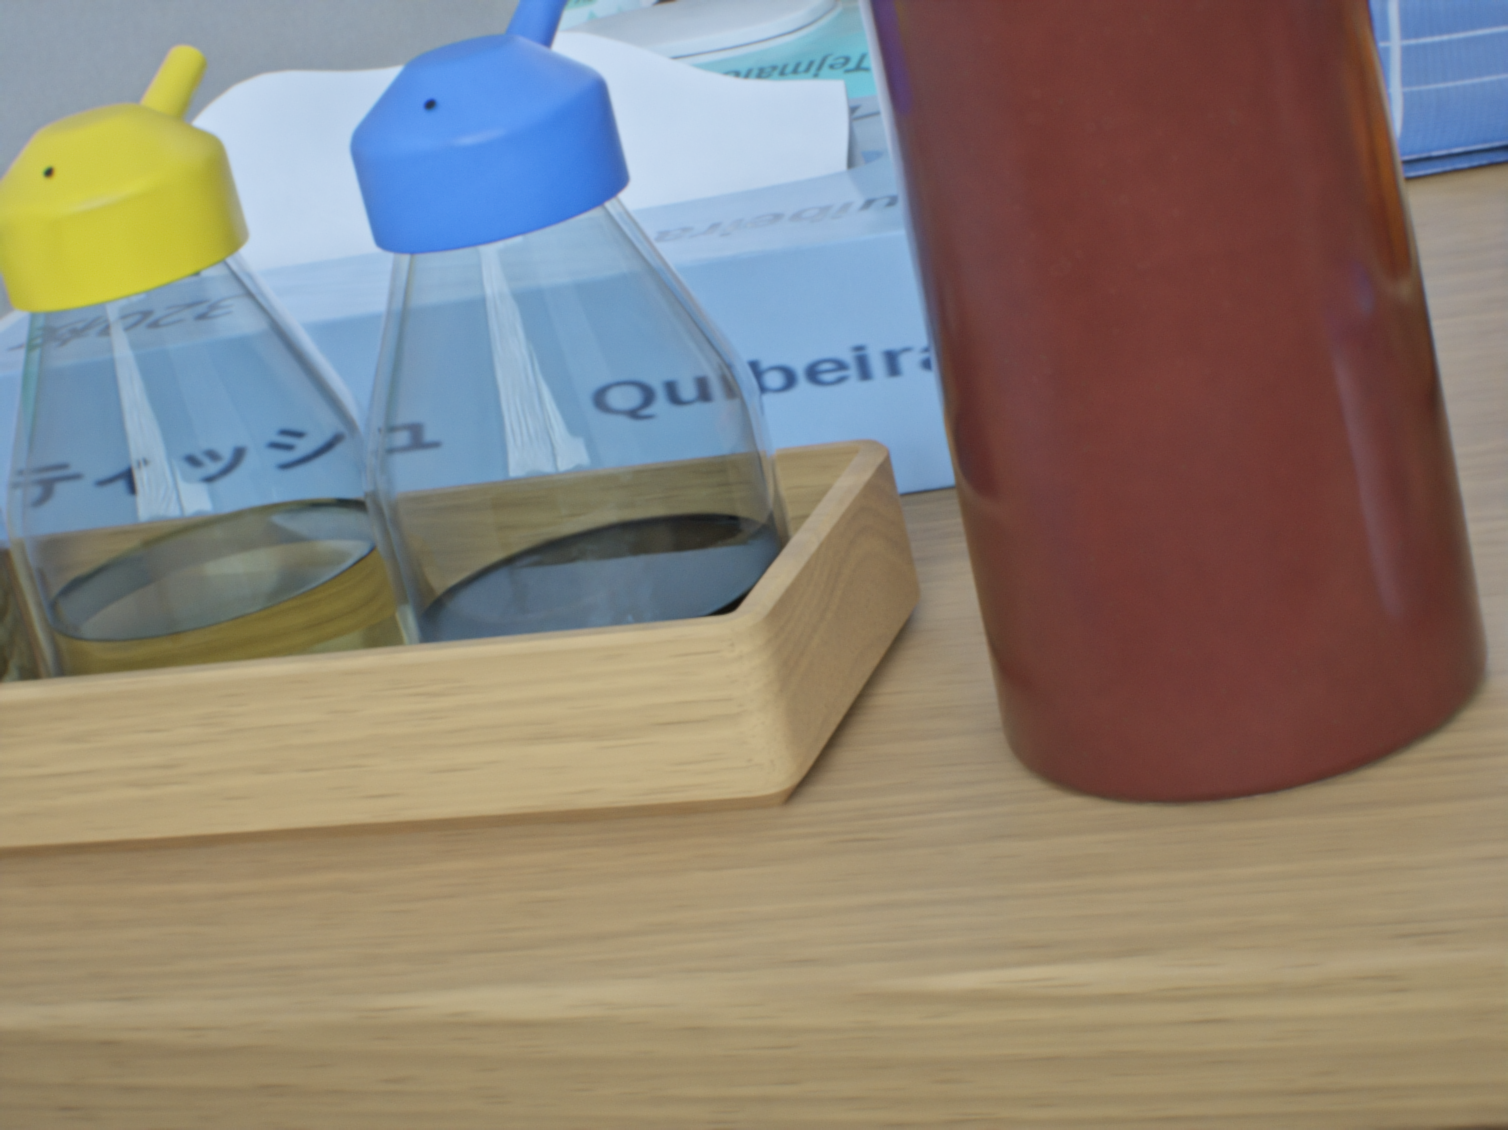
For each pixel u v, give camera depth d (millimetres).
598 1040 415
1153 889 404
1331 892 392
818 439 568
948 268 411
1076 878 412
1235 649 411
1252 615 410
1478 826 399
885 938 408
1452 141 687
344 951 441
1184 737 417
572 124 449
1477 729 425
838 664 469
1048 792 438
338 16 1374
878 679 490
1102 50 386
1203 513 405
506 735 458
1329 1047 383
